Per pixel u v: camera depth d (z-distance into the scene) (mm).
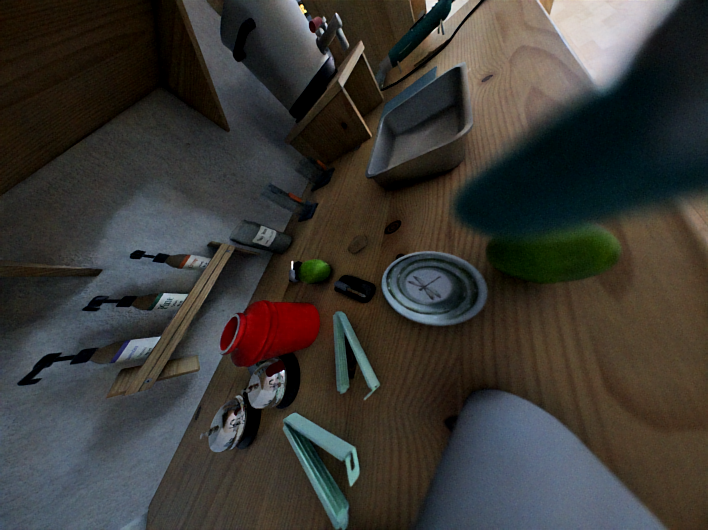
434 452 111
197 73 290
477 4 383
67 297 242
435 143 254
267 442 197
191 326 347
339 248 288
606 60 917
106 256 269
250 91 458
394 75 545
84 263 253
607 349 89
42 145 212
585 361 91
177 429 326
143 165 302
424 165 206
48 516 226
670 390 75
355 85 468
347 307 216
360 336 185
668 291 86
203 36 379
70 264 244
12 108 168
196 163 361
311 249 350
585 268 80
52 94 188
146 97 308
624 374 83
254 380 203
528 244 92
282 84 354
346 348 189
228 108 414
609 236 79
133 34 221
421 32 435
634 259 97
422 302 152
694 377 73
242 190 433
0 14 130
